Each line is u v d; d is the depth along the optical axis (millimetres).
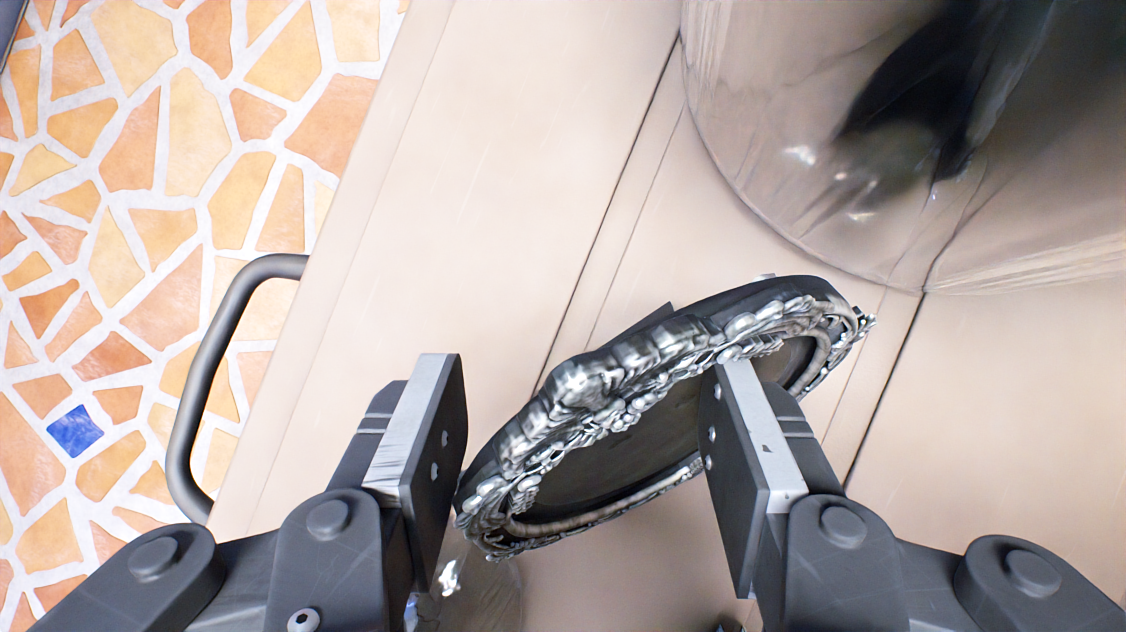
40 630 61
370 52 865
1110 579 192
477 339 234
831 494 82
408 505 81
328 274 250
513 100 235
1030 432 198
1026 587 63
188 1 927
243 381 880
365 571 67
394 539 78
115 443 915
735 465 90
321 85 879
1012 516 198
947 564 72
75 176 951
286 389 251
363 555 69
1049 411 197
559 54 233
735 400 95
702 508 216
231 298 272
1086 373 196
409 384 101
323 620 61
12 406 953
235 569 73
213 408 887
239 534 252
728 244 218
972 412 201
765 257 216
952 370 203
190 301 902
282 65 890
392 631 79
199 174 908
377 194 247
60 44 966
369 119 249
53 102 965
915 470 204
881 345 210
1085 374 196
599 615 221
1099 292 196
